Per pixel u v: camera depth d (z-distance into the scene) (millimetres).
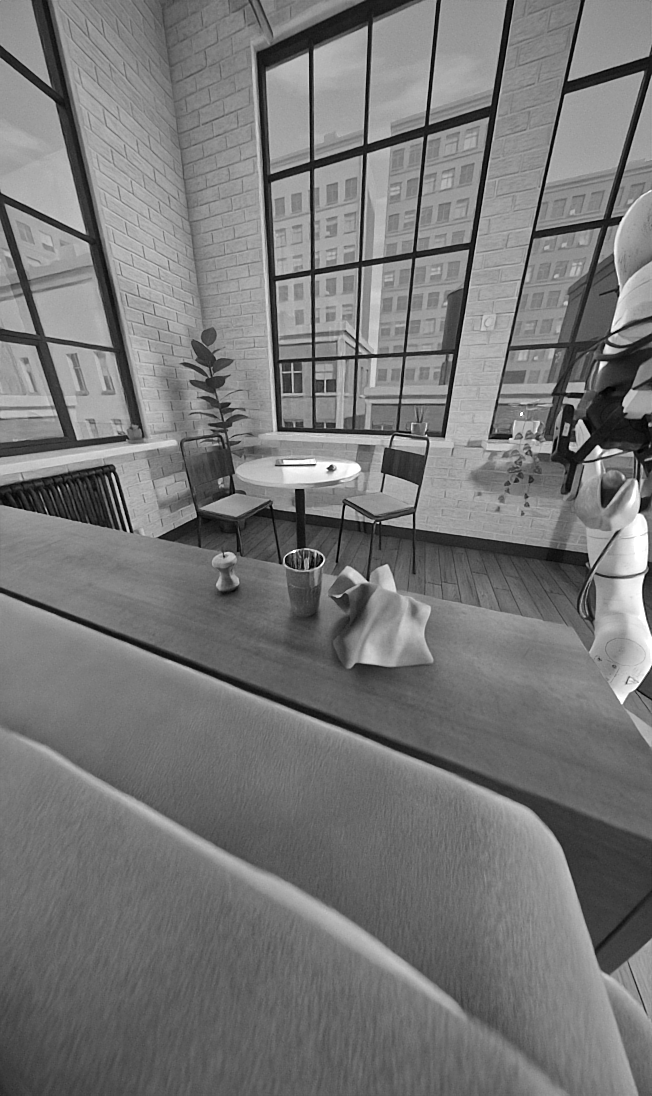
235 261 2275
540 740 315
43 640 356
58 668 318
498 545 2288
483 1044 113
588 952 159
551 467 1995
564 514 2063
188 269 2344
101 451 1672
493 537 2292
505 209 1648
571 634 458
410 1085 103
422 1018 117
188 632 465
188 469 1724
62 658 331
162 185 2043
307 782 222
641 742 313
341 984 122
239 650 431
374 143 1813
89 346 1804
